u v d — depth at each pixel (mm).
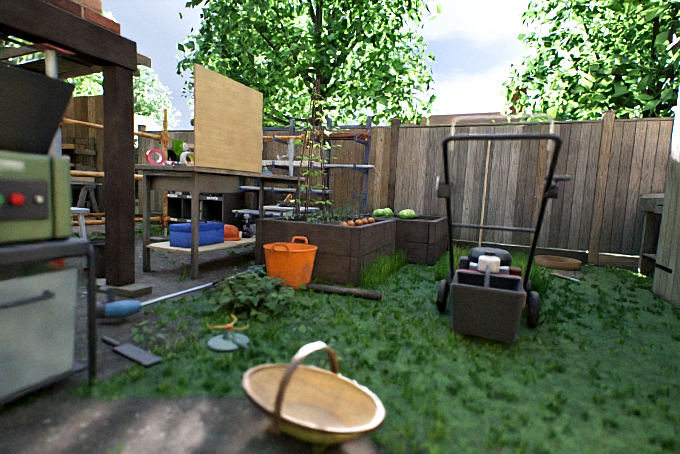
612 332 2145
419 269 3636
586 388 1490
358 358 1587
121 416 1176
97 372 1434
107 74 2300
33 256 1168
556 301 2659
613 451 1127
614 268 4243
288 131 5731
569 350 1854
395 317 2173
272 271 2663
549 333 2073
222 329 1901
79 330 1820
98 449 1032
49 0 1945
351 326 2024
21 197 1135
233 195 5793
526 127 4489
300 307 2305
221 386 1299
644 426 1263
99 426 1126
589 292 3056
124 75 2327
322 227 2937
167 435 1096
